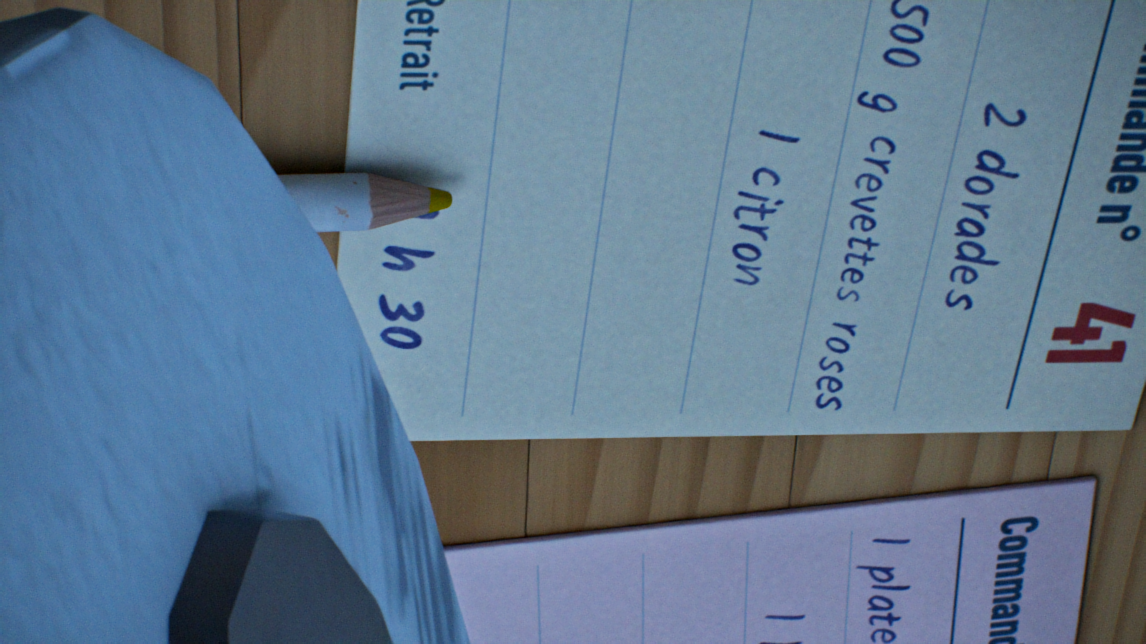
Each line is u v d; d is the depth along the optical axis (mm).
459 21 429
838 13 438
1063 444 501
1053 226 469
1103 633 531
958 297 475
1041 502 506
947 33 443
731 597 510
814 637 519
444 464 484
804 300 471
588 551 499
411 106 438
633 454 489
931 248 468
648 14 433
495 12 429
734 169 453
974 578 516
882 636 521
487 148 444
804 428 488
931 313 476
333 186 438
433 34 430
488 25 431
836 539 505
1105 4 443
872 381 484
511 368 471
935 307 476
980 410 491
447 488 488
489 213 452
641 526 498
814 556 507
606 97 441
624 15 433
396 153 442
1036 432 498
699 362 476
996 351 483
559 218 454
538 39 433
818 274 468
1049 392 491
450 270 458
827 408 486
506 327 466
